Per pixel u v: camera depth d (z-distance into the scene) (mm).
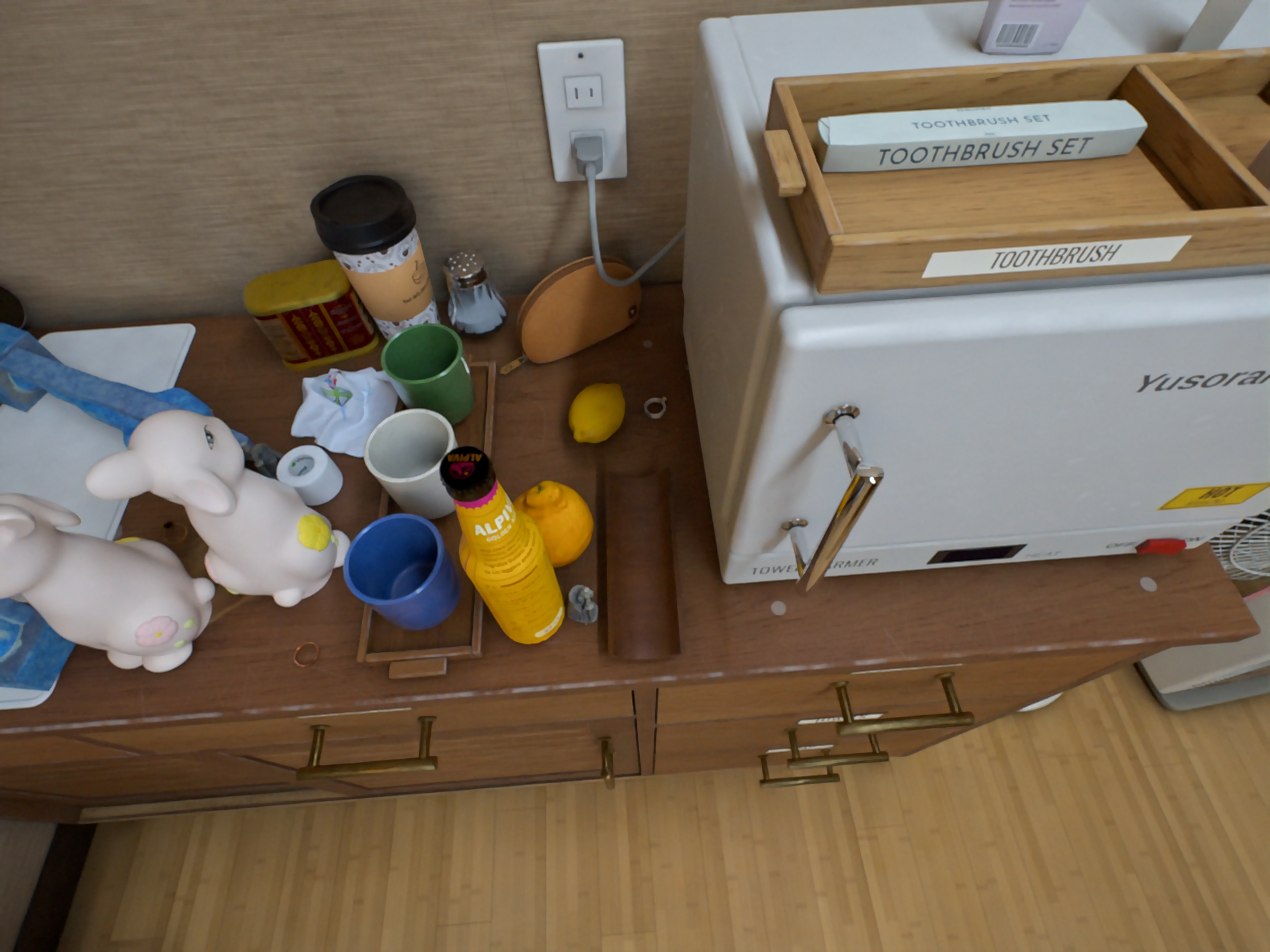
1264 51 327
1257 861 1122
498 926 1097
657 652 488
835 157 309
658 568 522
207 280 682
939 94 332
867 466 286
